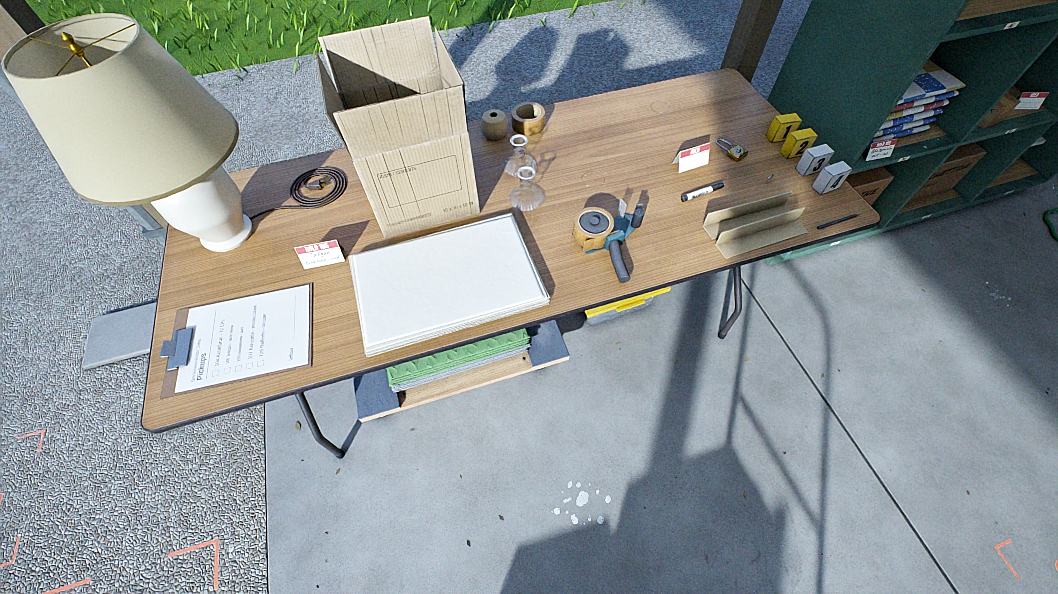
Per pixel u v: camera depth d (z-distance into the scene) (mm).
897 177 1901
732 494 1559
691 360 1828
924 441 1645
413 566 1454
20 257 2152
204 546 1489
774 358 1829
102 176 863
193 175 931
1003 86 1476
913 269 2056
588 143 1415
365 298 1081
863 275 2041
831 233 1212
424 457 1637
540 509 1541
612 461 1622
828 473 1591
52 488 1588
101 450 1659
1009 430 1661
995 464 1597
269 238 1224
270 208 1283
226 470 1619
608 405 1733
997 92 1496
